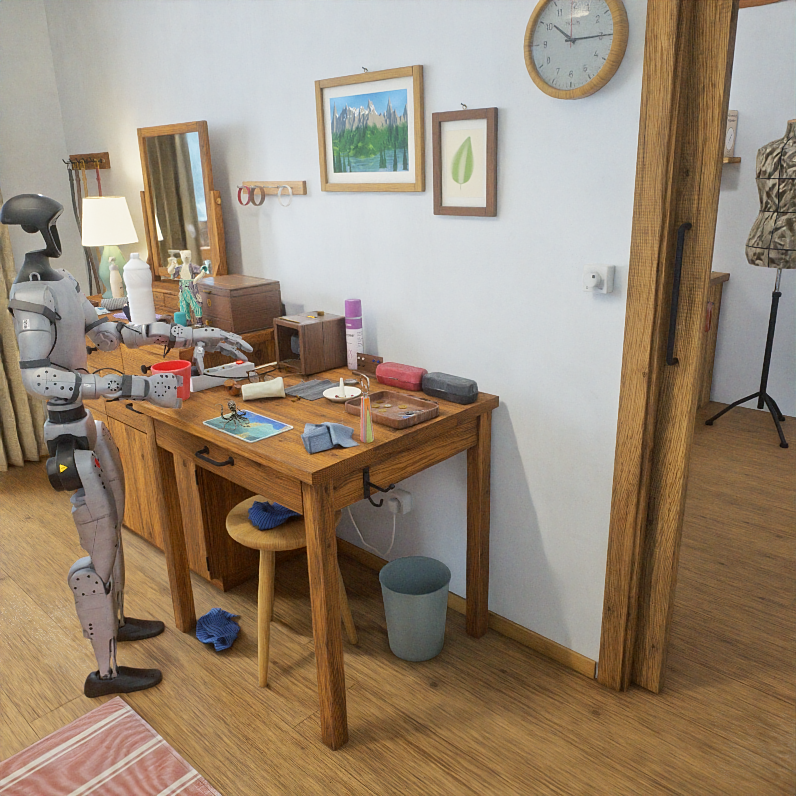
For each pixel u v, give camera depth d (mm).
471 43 1726
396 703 1878
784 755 1671
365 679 1970
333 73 2066
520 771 1654
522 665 2007
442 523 2222
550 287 1744
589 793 1590
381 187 2023
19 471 3424
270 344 2316
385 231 2080
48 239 1651
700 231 1503
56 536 2796
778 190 3241
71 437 1785
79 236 3519
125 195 3101
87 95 3119
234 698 1911
